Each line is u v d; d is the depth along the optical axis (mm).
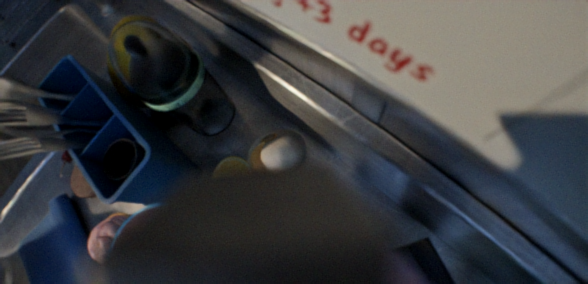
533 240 137
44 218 306
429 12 64
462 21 59
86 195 298
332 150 264
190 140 310
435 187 157
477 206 149
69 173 329
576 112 53
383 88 111
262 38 197
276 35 175
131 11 412
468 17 57
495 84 67
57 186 327
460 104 85
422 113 104
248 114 307
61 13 474
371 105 155
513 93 64
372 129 175
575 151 61
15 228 320
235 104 315
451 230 186
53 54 512
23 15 470
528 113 65
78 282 266
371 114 166
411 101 106
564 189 74
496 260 161
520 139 75
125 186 193
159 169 219
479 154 96
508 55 57
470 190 152
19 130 193
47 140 198
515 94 64
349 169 269
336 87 177
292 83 196
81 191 301
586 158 59
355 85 149
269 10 128
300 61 183
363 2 79
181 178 256
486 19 54
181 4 246
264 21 137
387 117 158
